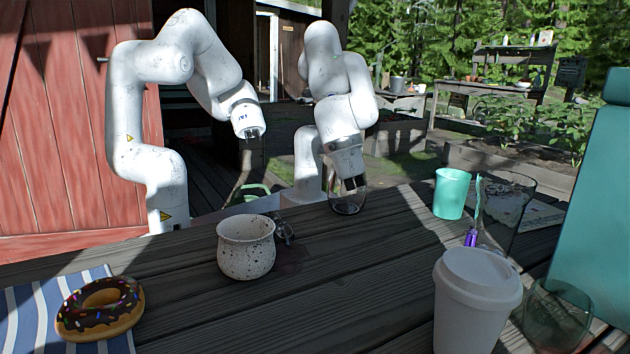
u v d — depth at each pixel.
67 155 1.349
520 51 4.866
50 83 1.255
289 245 0.631
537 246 0.666
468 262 0.372
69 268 0.533
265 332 0.430
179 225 0.689
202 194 2.768
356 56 0.685
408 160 3.956
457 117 5.603
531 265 0.606
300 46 8.133
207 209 2.496
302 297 0.496
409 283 0.539
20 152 1.301
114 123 0.669
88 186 1.409
